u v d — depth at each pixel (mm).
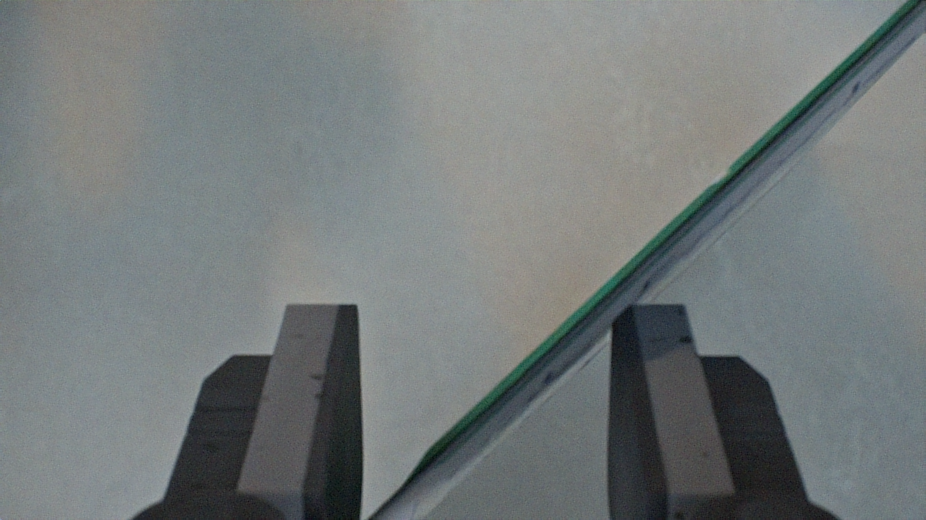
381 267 253
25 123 255
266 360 153
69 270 251
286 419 134
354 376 153
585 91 260
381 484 247
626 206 257
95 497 245
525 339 252
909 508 250
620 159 258
